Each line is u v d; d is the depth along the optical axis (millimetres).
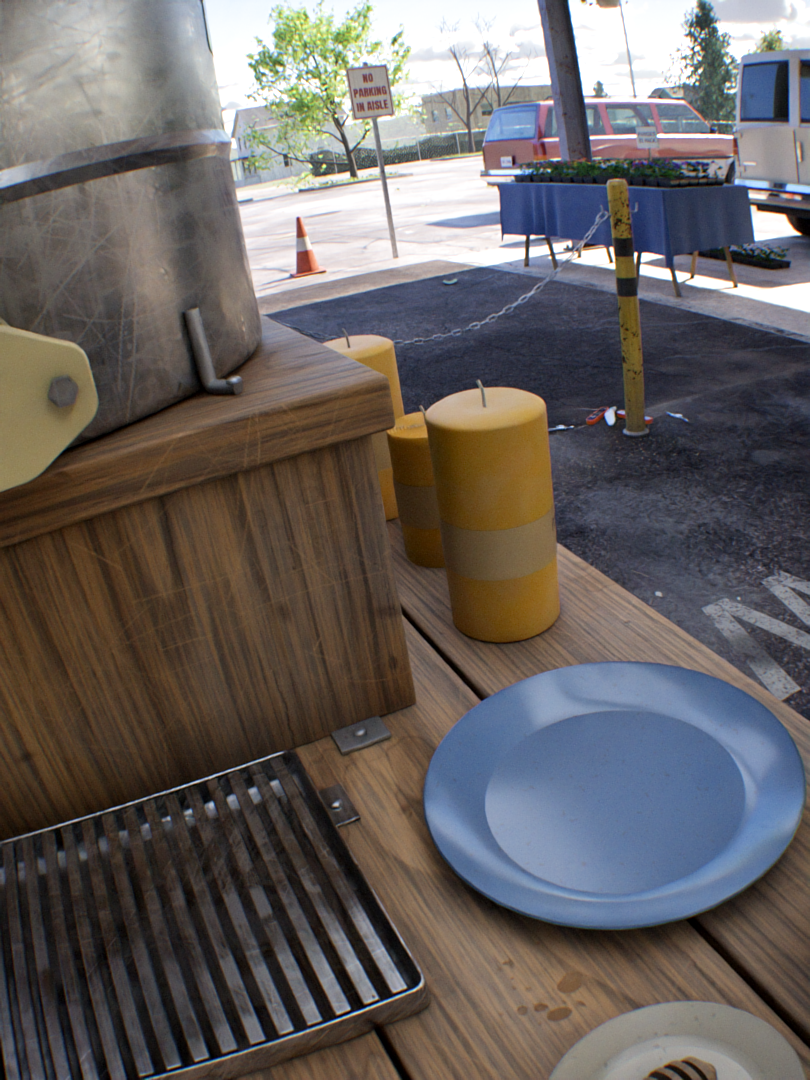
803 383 3409
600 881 344
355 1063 282
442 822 382
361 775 441
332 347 682
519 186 6245
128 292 360
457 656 526
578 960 313
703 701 431
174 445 363
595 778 404
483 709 451
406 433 594
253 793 435
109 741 418
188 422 372
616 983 299
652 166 5046
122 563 385
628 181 5172
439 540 619
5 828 412
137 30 322
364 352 649
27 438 285
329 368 418
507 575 505
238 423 371
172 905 345
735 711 417
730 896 306
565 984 302
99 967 313
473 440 467
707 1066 229
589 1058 258
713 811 367
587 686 460
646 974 299
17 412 280
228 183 428
